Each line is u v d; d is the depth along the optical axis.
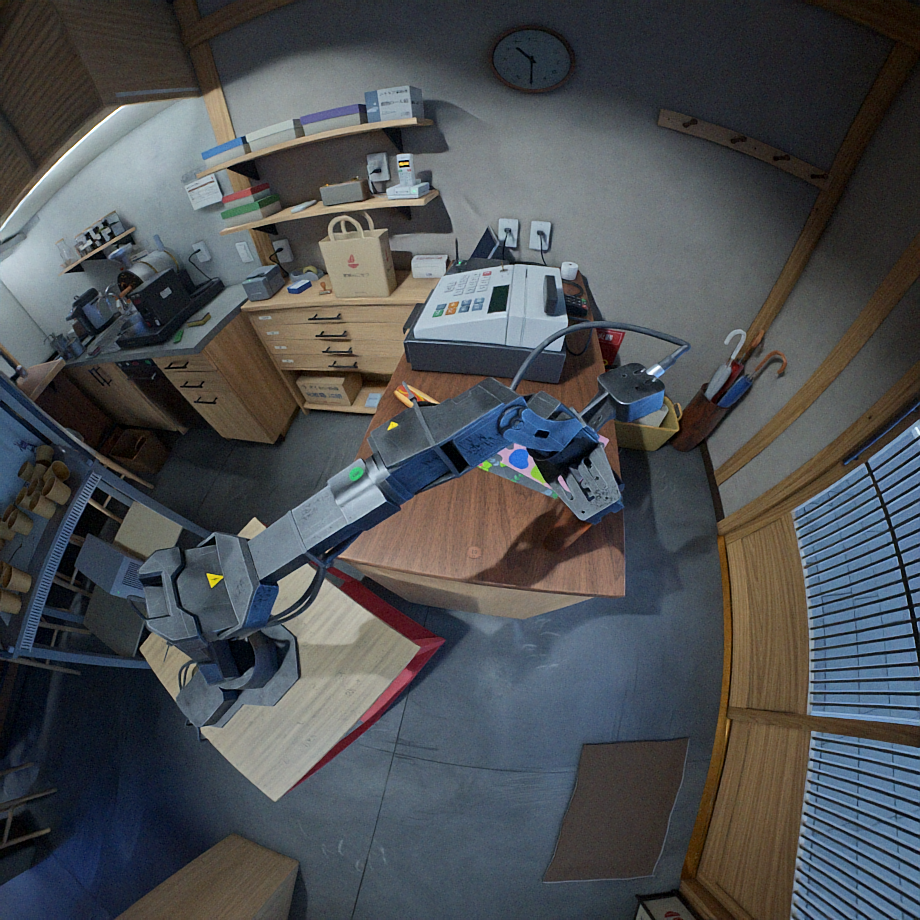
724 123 0.437
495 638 1.215
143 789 0.638
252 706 0.438
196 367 1.228
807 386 0.849
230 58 0.386
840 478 0.690
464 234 1.107
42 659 0.933
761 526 1.100
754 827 0.365
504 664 1.150
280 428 1.797
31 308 1.477
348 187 0.833
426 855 0.630
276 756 0.382
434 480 0.250
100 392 1.589
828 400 0.743
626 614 1.223
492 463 0.626
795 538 0.877
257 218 0.937
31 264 1.058
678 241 0.909
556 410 0.252
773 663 0.769
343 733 0.420
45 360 1.916
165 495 1.669
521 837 0.672
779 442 1.027
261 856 0.519
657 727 0.909
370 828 0.714
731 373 1.261
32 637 0.451
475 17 0.327
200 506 1.618
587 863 0.537
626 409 0.245
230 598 0.223
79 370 1.374
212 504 1.624
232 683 0.400
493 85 0.552
